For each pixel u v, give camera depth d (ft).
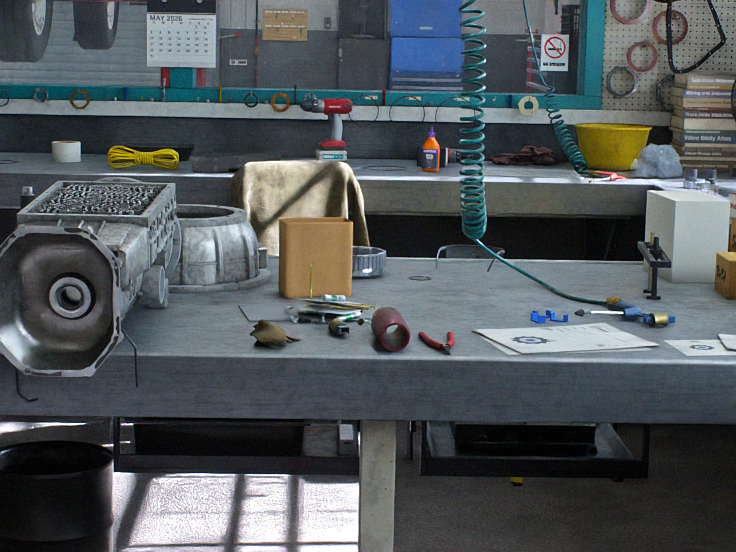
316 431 12.969
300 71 49.779
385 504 9.749
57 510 12.131
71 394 9.356
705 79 20.993
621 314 10.584
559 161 22.183
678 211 12.089
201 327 10.089
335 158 21.351
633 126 21.735
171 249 10.673
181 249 11.335
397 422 19.917
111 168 20.021
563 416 9.465
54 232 8.932
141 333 9.862
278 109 21.781
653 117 22.049
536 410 9.454
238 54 49.640
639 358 9.448
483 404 9.439
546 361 9.412
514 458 11.931
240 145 22.018
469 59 49.875
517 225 22.381
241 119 21.962
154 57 21.775
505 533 15.721
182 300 11.014
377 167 20.881
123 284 9.153
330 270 11.221
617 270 12.733
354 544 15.301
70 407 9.368
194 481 17.238
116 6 40.052
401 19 49.268
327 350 9.480
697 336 10.135
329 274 11.224
